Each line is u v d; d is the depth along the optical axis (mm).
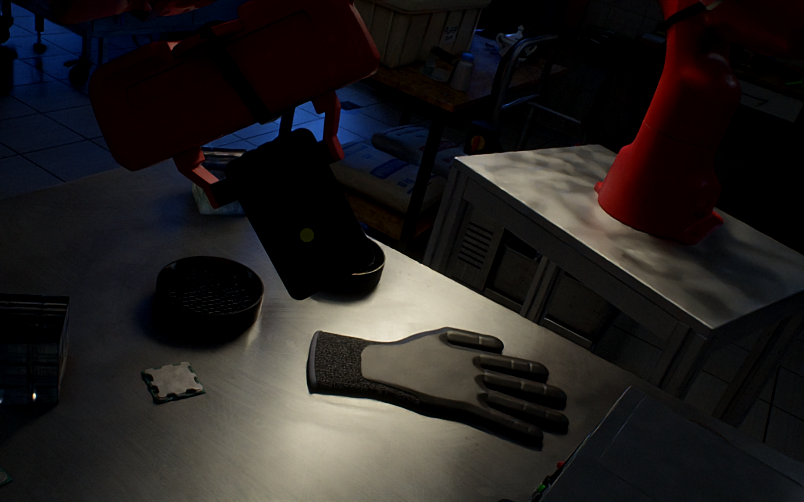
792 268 1061
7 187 2457
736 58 3779
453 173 1137
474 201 1113
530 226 1034
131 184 855
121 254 726
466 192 1123
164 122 493
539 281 1488
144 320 646
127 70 479
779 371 2623
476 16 2572
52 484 479
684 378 880
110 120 494
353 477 546
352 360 653
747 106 3584
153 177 883
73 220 759
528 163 1185
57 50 3706
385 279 805
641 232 1044
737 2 860
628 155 1066
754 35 887
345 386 624
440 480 565
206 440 543
